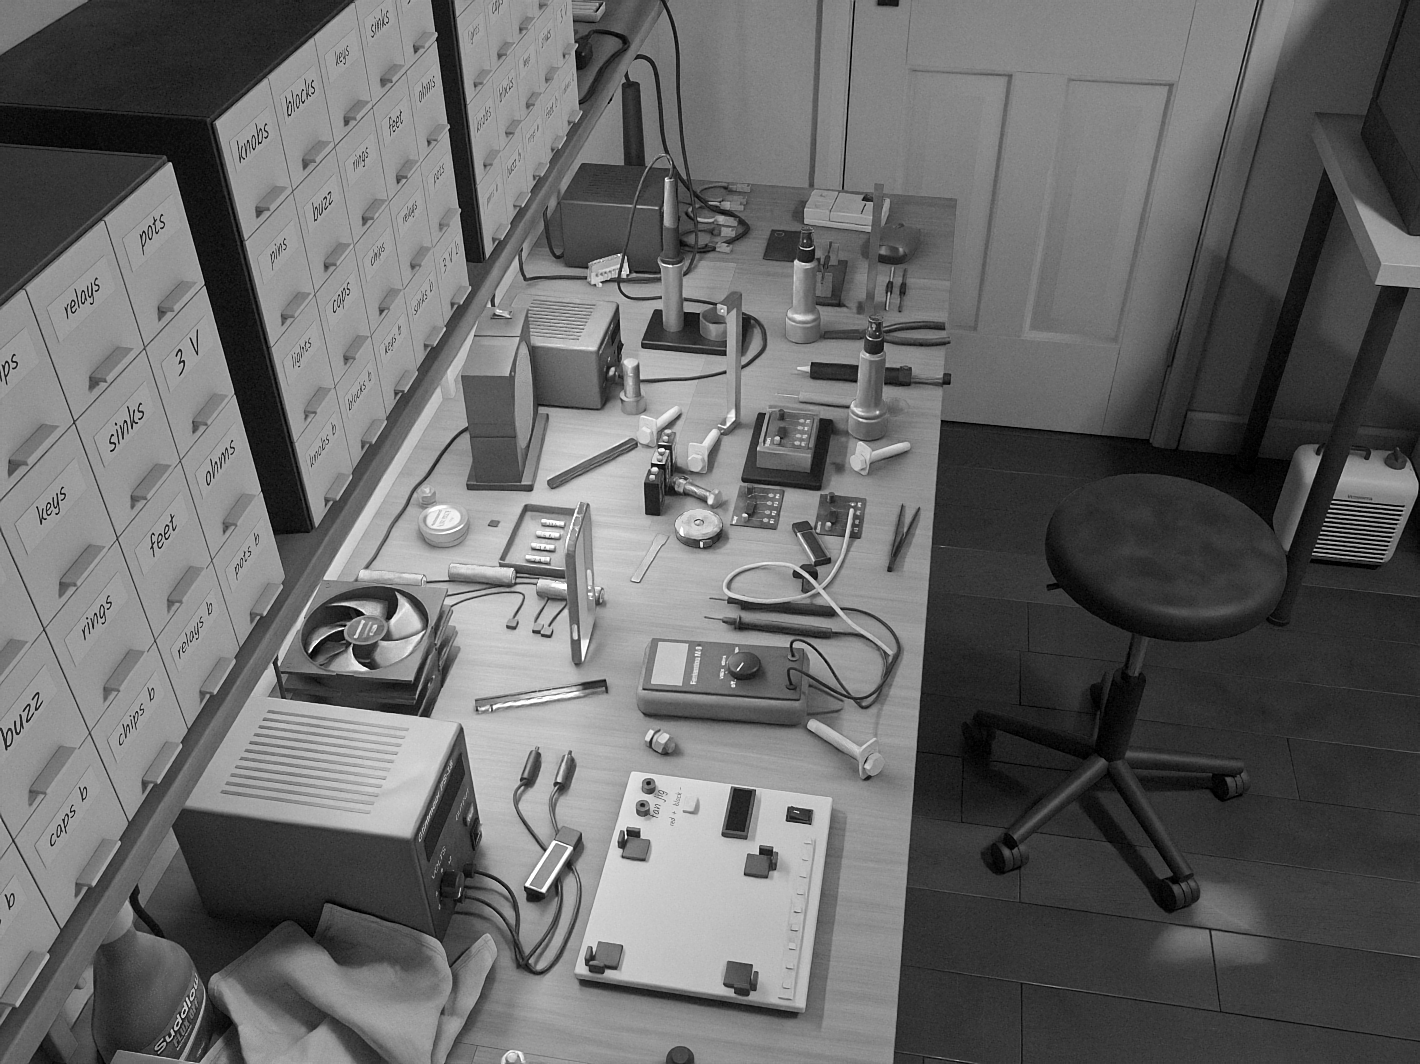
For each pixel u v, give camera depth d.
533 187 1.304
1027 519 2.816
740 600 1.332
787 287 1.839
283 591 0.851
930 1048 1.897
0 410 0.572
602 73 1.525
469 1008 0.990
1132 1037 1.909
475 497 1.479
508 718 1.225
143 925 1.056
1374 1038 1.907
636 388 1.587
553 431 1.576
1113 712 2.095
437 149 1.040
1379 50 2.428
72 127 0.732
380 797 0.972
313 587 0.879
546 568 1.367
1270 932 2.042
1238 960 2.005
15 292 0.579
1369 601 2.617
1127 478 1.999
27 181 0.657
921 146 2.693
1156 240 2.726
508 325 1.468
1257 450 2.904
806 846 1.096
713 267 1.883
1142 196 2.686
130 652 0.688
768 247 1.923
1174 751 2.194
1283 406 2.911
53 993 0.639
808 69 2.626
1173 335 2.845
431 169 1.032
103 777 0.678
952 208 2.025
